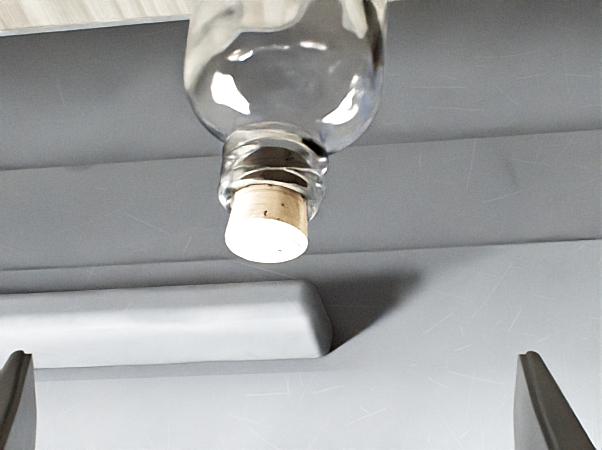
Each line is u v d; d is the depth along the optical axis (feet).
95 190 1.639
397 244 1.520
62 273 1.565
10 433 0.711
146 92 1.793
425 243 1.514
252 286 1.408
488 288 1.448
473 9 1.762
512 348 1.409
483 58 1.714
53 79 1.839
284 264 1.512
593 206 1.495
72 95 1.816
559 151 1.538
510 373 1.402
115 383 1.484
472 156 1.558
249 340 1.429
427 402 1.424
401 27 1.769
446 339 1.429
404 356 1.429
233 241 0.983
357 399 1.437
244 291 1.406
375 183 1.566
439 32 1.752
